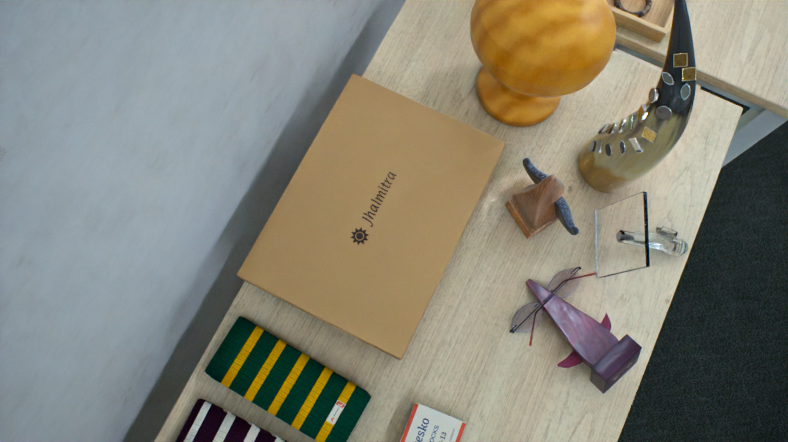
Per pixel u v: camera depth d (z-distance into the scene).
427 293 0.794
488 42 0.786
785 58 0.991
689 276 1.808
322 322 0.873
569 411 0.843
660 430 1.692
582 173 0.928
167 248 0.766
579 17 0.743
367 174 0.836
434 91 0.970
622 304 0.882
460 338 0.868
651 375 1.732
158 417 1.007
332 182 0.833
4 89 0.422
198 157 0.736
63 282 0.590
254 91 0.798
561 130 0.953
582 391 0.850
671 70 0.674
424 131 0.854
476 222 0.913
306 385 0.826
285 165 1.038
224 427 0.812
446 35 0.996
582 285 0.889
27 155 0.471
